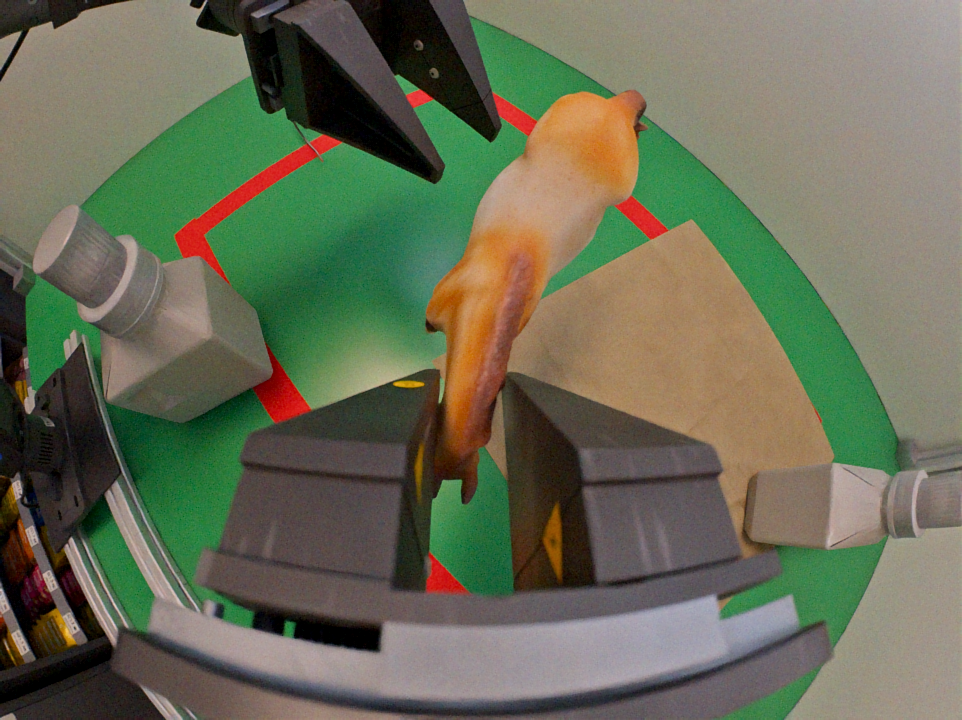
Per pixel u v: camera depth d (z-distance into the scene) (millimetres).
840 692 200
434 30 127
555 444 64
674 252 405
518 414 104
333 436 51
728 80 331
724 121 385
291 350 337
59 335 312
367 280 363
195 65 369
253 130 422
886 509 170
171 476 290
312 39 94
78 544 228
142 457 291
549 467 67
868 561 310
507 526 310
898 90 140
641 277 390
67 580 595
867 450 359
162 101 375
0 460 140
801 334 397
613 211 414
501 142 433
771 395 365
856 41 145
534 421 82
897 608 215
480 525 308
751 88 313
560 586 53
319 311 350
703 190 448
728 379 365
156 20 245
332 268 364
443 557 298
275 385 327
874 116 191
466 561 299
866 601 280
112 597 230
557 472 61
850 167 265
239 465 303
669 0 295
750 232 437
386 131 147
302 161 405
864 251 313
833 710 185
